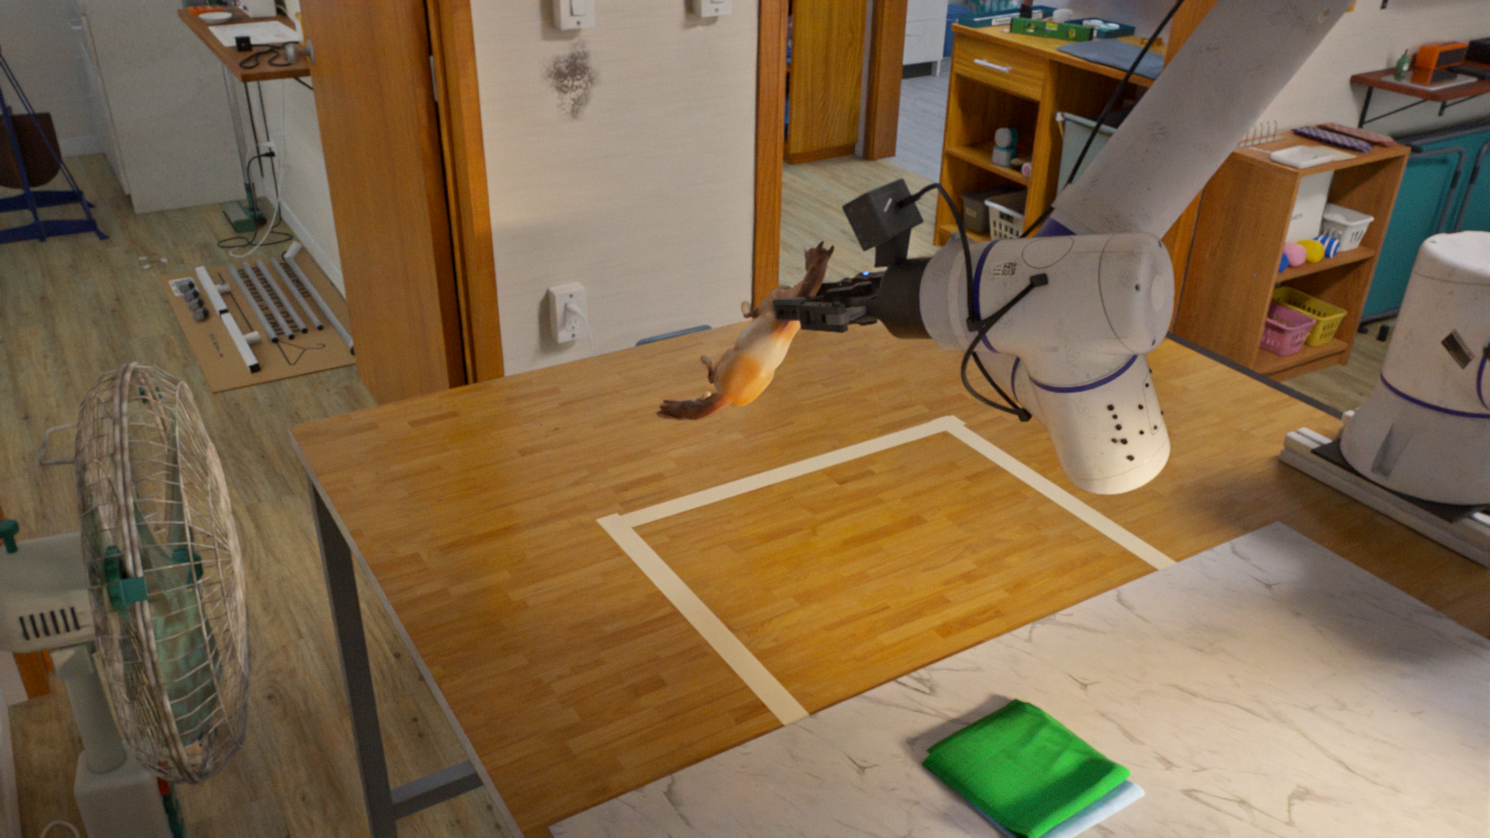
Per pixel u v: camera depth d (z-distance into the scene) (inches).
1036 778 44.40
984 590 54.84
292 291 171.45
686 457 64.53
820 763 45.29
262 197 208.17
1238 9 44.11
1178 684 49.56
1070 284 39.02
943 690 48.92
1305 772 45.48
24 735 96.62
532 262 106.29
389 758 94.93
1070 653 51.09
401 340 126.28
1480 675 50.51
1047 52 163.54
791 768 45.04
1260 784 44.89
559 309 107.80
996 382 47.62
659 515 59.61
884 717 47.49
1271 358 153.47
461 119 97.92
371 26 107.45
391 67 105.17
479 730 46.52
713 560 56.43
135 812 55.84
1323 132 148.20
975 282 41.12
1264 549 58.07
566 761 45.19
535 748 45.74
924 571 56.01
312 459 63.63
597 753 45.57
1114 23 174.96
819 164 231.30
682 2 103.11
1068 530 59.20
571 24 97.27
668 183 109.89
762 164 113.64
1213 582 55.68
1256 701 48.79
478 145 99.29
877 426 67.88
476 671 49.44
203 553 118.09
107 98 190.60
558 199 104.99
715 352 75.74
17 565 49.22
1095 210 45.67
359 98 117.16
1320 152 140.92
